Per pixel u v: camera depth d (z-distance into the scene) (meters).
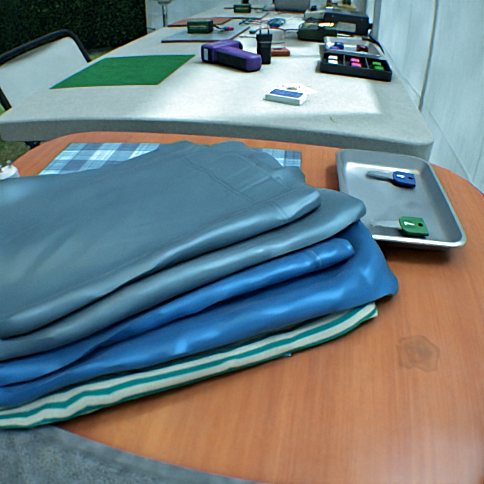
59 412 0.185
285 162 0.422
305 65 0.778
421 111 0.792
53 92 0.673
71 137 0.489
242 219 0.270
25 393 0.184
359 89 0.656
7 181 0.313
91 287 0.217
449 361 0.229
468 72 0.508
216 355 0.219
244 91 0.622
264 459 0.185
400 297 0.273
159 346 0.210
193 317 0.236
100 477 0.168
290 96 0.574
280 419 0.203
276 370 0.227
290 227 0.289
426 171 0.392
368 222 0.334
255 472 0.179
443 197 0.345
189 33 1.068
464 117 0.534
